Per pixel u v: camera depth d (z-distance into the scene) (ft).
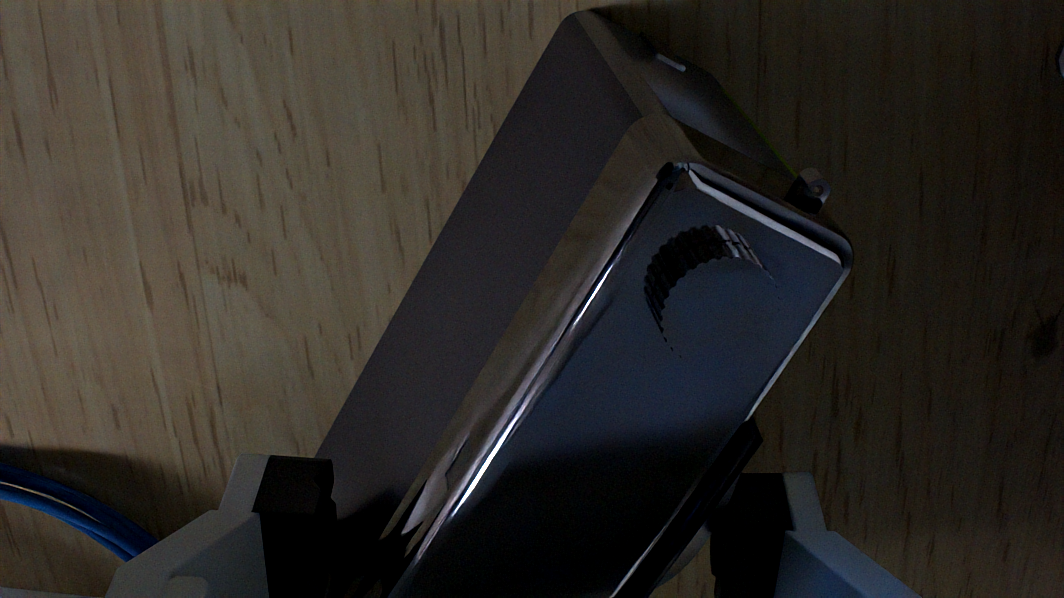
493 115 0.709
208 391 0.766
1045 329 0.829
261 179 0.709
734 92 0.721
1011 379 0.844
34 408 0.756
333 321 0.755
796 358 0.811
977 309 0.813
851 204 0.764
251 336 0.753
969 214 0.778
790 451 0.845
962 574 0.926
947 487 0.881
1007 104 0.746
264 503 0.639
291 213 0.720
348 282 0.745
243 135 0.695
